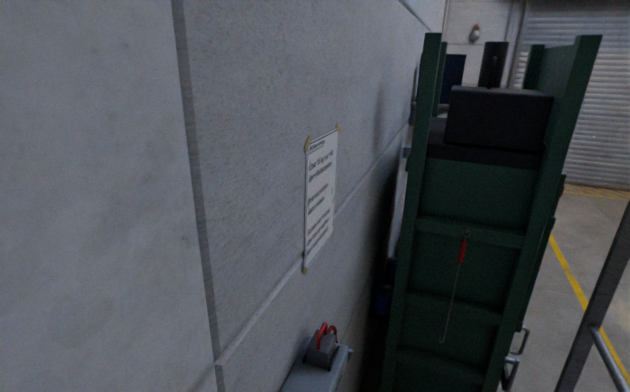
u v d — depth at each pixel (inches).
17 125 8.67
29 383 9.91
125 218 12.17
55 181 9.73
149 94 12.34
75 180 10.27
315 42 25.86
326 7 26.85
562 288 124.61
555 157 49.64
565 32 207.10
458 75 89.83
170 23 12.74
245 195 19.71
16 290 9.22
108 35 10.56
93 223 11.03
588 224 174.53
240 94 17.71
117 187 11.67
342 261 45.38
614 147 217.06
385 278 93.67
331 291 42.25
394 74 61.91
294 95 23.83
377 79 48.80
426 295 65.64
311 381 30.47
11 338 9.28
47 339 10.20
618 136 214.71
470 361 69.09
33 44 8.74
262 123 20.29
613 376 33.55
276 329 27.21
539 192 51.93
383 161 64.89
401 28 61.65
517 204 55.93
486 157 55.11
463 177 57.38
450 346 69.46
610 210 191.90
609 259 36.97
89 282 11.21
